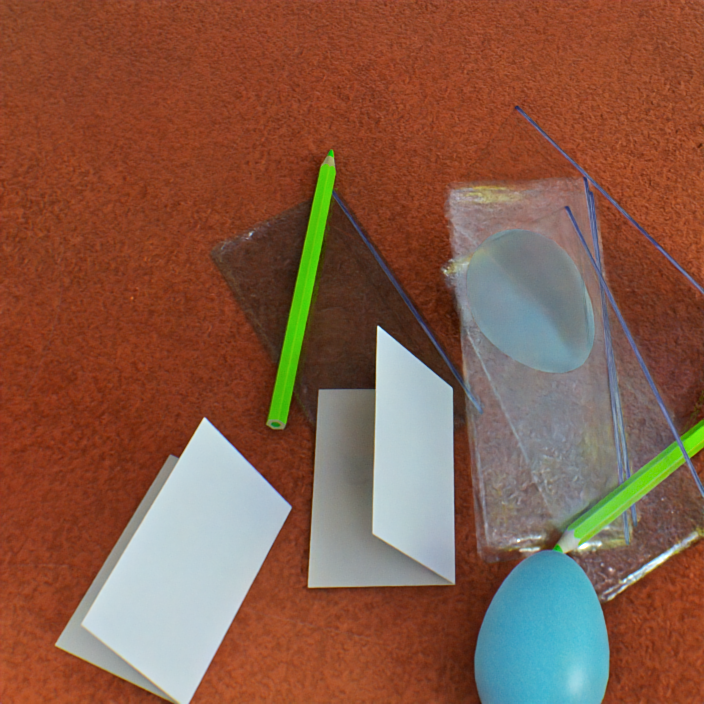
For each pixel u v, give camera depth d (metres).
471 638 0.578
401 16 0.806
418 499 0.585
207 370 0.655
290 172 0.732
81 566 0.594
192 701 0.559
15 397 0.644
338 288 0.686
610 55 0.790
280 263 0.695
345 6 0.810
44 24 0.796
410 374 0.613
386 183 0.728
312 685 0.564
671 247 0.707
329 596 0.588
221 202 0.718
